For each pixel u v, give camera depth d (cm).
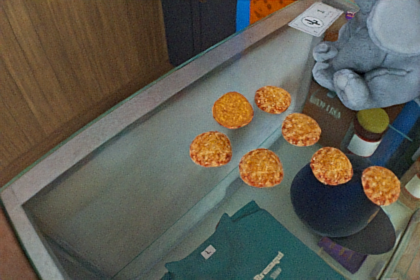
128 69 162.4
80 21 122.3
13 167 136.1
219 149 32.6
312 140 34.5
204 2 124.3
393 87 33.6
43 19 107.7
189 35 147.1
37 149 143.2
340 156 31.9
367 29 32.1
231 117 36.1
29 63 114.5
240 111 36.4
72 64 132.8
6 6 91.0
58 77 130.7
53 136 147.4
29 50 111.0
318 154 33.0
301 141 34.4
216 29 129.7
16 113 122.5
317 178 31.8
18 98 119.4
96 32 132.5
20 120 126.3
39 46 113.7
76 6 116.1
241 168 32.3
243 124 35.8
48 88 129.7
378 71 33.8
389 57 32.1
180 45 158.7
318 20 54.0
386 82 33.6
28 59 113.0
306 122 35.0
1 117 116.9
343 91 36.8
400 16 26.9
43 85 126.5
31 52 112.3
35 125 134.9
